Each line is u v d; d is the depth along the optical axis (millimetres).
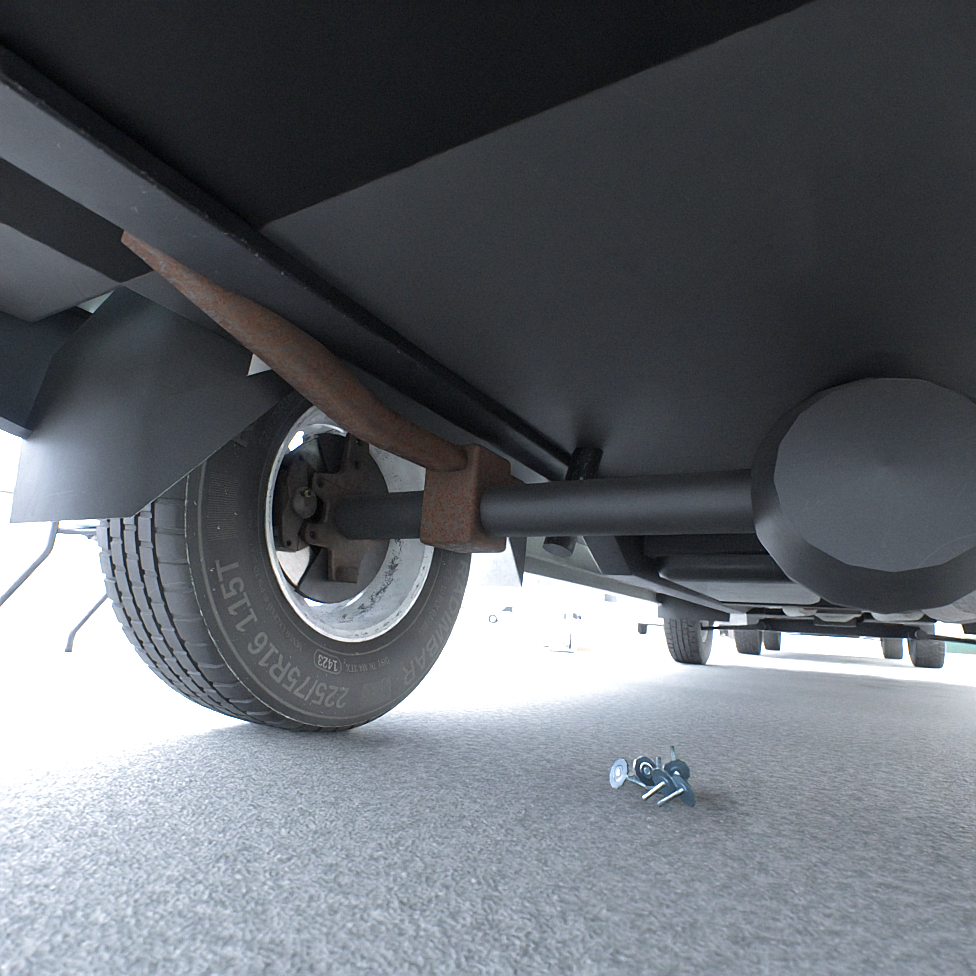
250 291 549
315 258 524
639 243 475
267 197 450
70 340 796
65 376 746
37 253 546
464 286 553
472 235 479
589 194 425
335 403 691
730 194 416
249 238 483
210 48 333
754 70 324
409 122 373
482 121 369
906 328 576
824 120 353
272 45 328
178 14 315
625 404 817
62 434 694
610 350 661
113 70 351
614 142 378
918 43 304
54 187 426
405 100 358
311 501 947
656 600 3638
